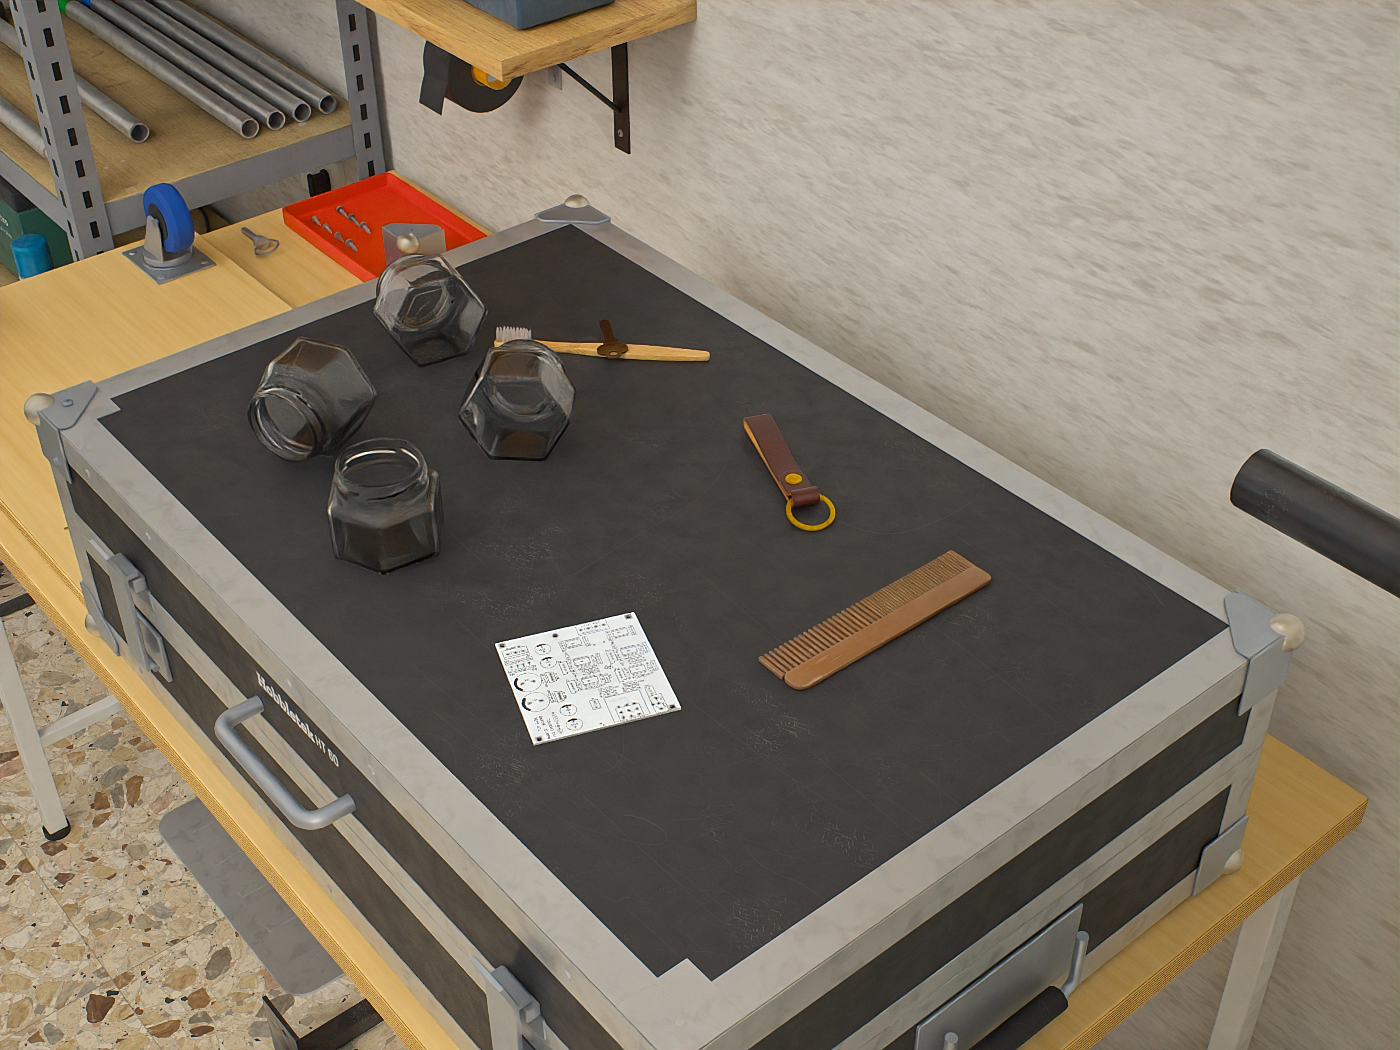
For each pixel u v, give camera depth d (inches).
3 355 71.61
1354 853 55.77
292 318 57.47
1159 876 47.48
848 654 44.28
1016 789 40.78
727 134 66.10
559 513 49.19
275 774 49.02
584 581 46.83
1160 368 53.97
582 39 61.75
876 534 48.42
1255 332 50.59
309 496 49.84
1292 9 45.51
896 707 42.99
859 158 60.86
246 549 47.93
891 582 46.78
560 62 61.60
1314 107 46.16
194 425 52.65
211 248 78.67
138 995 82.98
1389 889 55.22
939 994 41.56
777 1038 37.21
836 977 37.59
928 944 39.91
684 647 44.74
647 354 55.37
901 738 42.15
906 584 46.51
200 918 86.62
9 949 85.13
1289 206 47.99
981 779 41.07
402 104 85.03
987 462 51.05
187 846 90.12
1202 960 63.78
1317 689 54.22
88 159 77.31
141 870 89.06
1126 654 44.51
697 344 56.24
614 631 45.13
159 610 51.59
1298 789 53.49
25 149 83.23
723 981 36.47
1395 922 55.59
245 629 45.58
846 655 44.25
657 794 40.71
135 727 97.22
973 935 41.30
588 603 46.11
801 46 60.88
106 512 51.95
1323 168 46.68
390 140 87.50
